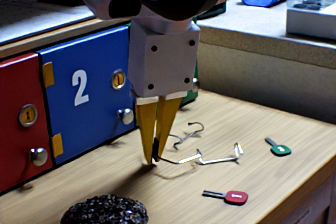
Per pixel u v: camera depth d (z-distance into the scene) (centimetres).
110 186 62.1
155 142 64.8
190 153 68.9
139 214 54.3
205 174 63.7
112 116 71.9
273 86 85.5
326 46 76.6
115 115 72.3
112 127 72.4
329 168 66.6
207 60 93.1
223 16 96.0
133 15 48.7
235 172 63.8
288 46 80.8
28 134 61.8
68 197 60.2
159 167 65.8
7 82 57.9
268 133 73.2
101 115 70.2
